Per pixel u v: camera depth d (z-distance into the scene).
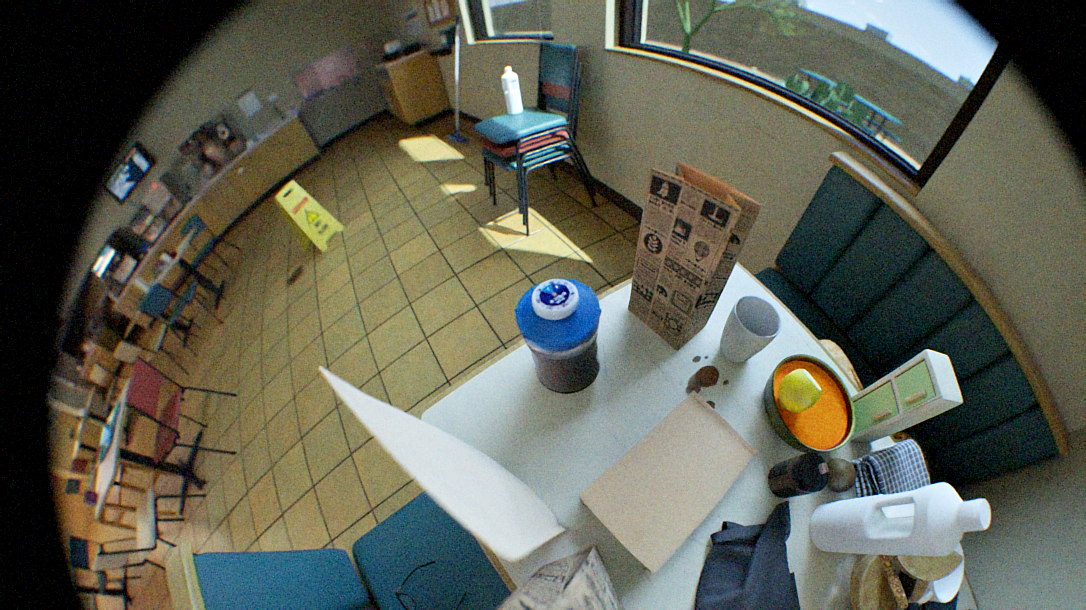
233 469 1.165
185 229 1.229
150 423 1.280
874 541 0.270
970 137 0.223
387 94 2.318
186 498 1.070
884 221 0.539
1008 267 0.320
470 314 1.446
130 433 1.238
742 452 0.435
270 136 1.808
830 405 0.439
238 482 1.140
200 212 1.680
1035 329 0.305
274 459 1.195
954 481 0.650
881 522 0.282
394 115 2.921
